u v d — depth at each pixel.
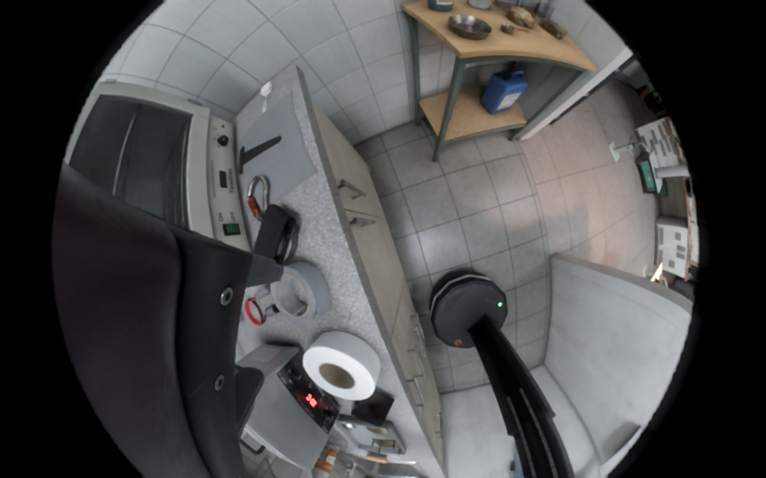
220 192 0.262
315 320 0.302
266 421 0.162
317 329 0.305
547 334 0.894
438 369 1.213
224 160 0.274
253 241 0.320
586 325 0.461
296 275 0.240
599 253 0.649
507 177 0.867
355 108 0.725
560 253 0.808
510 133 0.792
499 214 0.927
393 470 0.486
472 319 0.834
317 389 0.306
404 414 0.293
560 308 0.747
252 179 0.279
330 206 0.255
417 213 1.079
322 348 0.242
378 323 0.275
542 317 0.903
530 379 0.320
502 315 0.780
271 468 0.219
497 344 0.584
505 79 0.372
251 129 0.282
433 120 0.725
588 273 0.472
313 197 0.261
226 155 0.279
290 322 0.325
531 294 0.920
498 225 0.940
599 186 0.564
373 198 0.811
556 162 0.708
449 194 1.002
